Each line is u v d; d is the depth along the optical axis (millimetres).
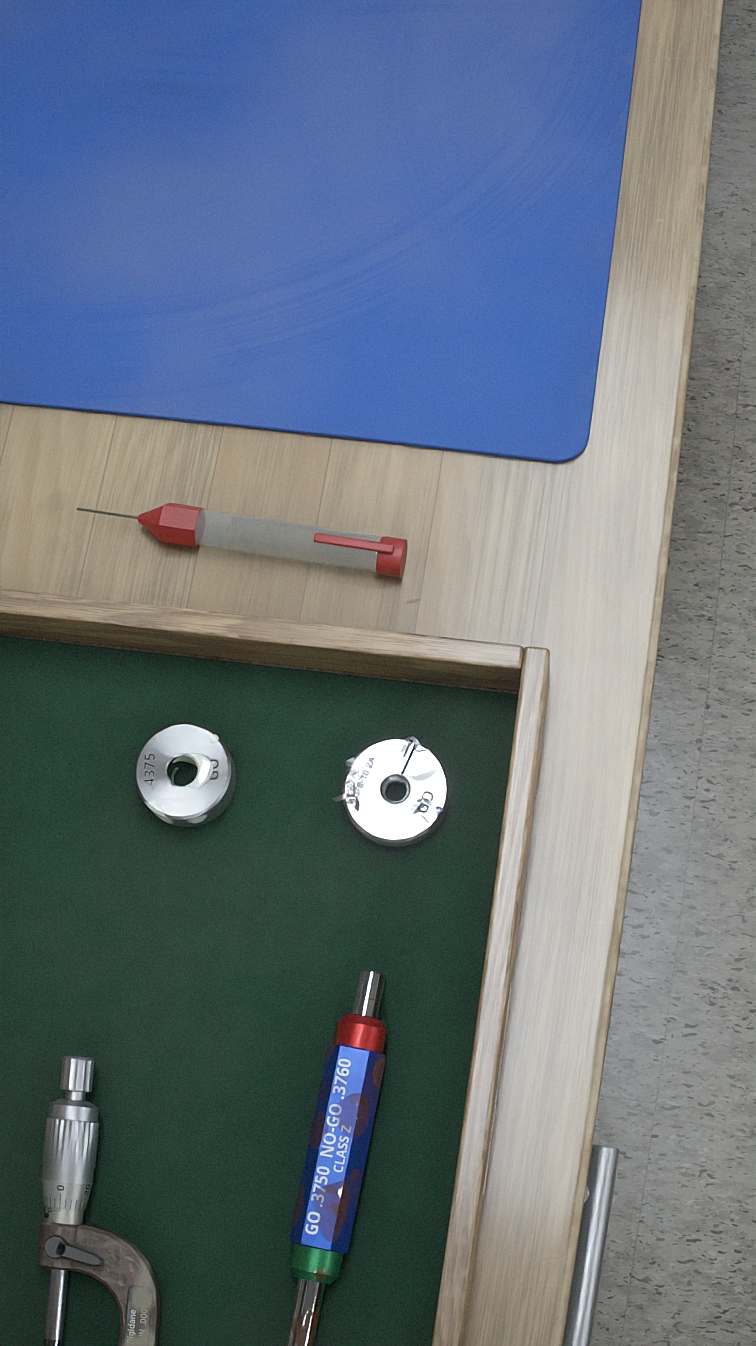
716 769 1576
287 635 653
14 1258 623
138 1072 639
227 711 674
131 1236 622
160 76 765
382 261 729
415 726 667
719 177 1744
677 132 739
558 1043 637
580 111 742
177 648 678
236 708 674
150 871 659
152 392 720
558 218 728
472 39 757
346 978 642
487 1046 606
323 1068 634
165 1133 632
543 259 723
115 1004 646
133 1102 636
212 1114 632
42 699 682
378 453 708
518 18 758
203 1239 620
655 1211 1472
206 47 767
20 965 653
